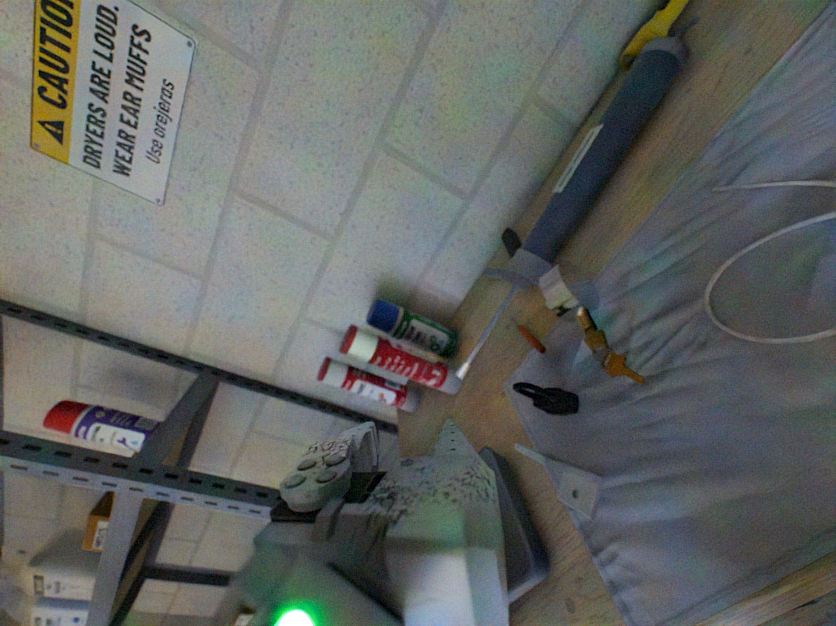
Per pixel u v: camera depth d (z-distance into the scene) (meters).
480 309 0.651
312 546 0.081
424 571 0.069
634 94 0.418
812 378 0.213
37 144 0.517
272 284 0.680
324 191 0.601
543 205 0.597
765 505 0.209
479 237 0.678
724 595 0.209
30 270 0.614
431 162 0.597
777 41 0.326
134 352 0.686
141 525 0.797
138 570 1.087
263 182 0.583
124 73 0.487
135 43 0.472
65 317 0.666
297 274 0.675
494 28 0.511
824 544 0.183
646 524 0.261
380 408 0.889
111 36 0.466
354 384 0.678
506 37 0.518
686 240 0.327
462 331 0.682
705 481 0.240
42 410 0.773
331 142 0.563
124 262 0.625
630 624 0.245
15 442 0.469
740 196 0.298
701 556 0.226
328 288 0.698
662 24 0.459
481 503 0.083
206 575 1.198
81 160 0.535
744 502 0.218
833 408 0.200
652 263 0.350
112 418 0.639
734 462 0.230
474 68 0.533
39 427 0.796
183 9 0.462
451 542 0.069
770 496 0.209
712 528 0.226
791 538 0.194
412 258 0.685
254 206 0.601
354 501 0.095
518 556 0.350
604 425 0.325
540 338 0.461
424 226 0.654
